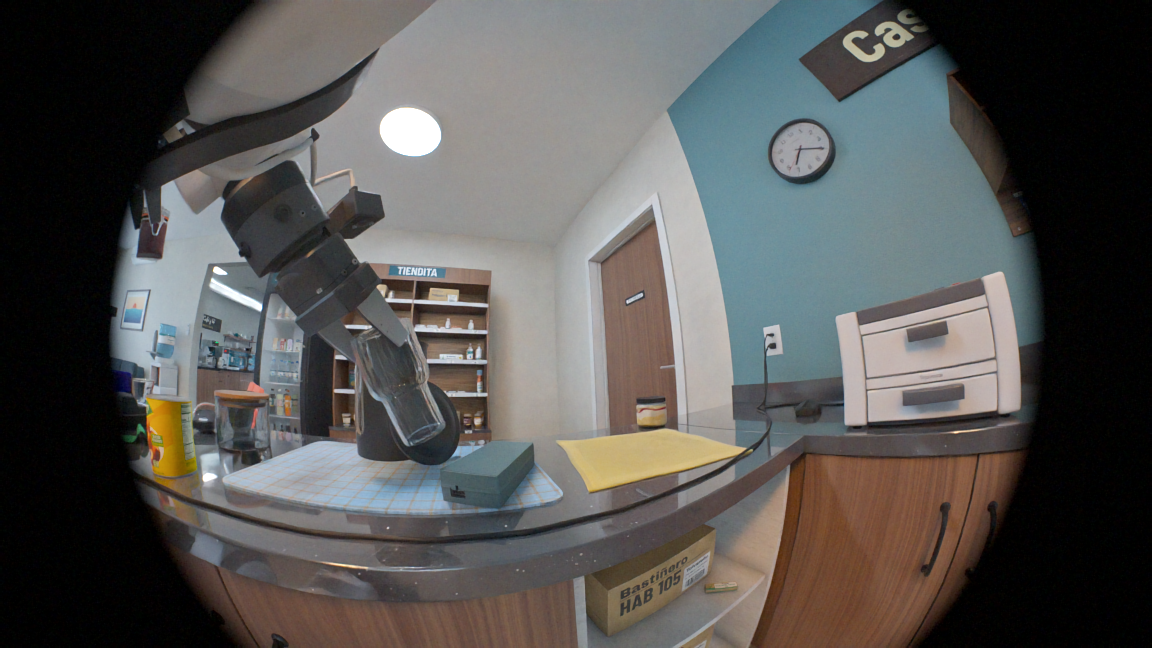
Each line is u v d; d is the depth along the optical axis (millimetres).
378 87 939
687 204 1321
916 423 216
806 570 290
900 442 210
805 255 751
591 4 684
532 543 188
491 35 822
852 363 344
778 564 367
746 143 916
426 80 1015
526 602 160
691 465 360
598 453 485
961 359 140
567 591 177
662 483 312
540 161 1929
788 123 667
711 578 399
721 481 284
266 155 72
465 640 125
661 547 415
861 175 489
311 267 142
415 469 345
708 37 794
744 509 462
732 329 1079
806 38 433
